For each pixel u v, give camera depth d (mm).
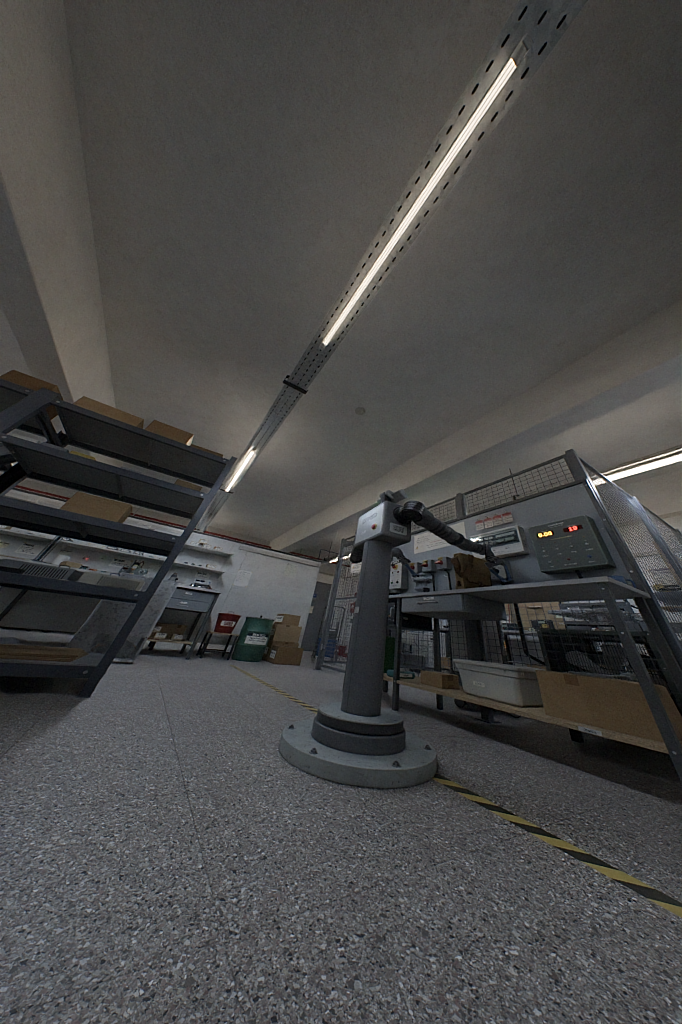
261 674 2473
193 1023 275
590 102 1196
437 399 2699
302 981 317
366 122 1298
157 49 1184
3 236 1432
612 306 1862
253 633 3473
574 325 1990
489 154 1347
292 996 303
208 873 442
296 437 3432
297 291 1968
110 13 1123
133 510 6138
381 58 1153
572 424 2185
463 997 319
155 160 1471
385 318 2073
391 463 3729
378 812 649
